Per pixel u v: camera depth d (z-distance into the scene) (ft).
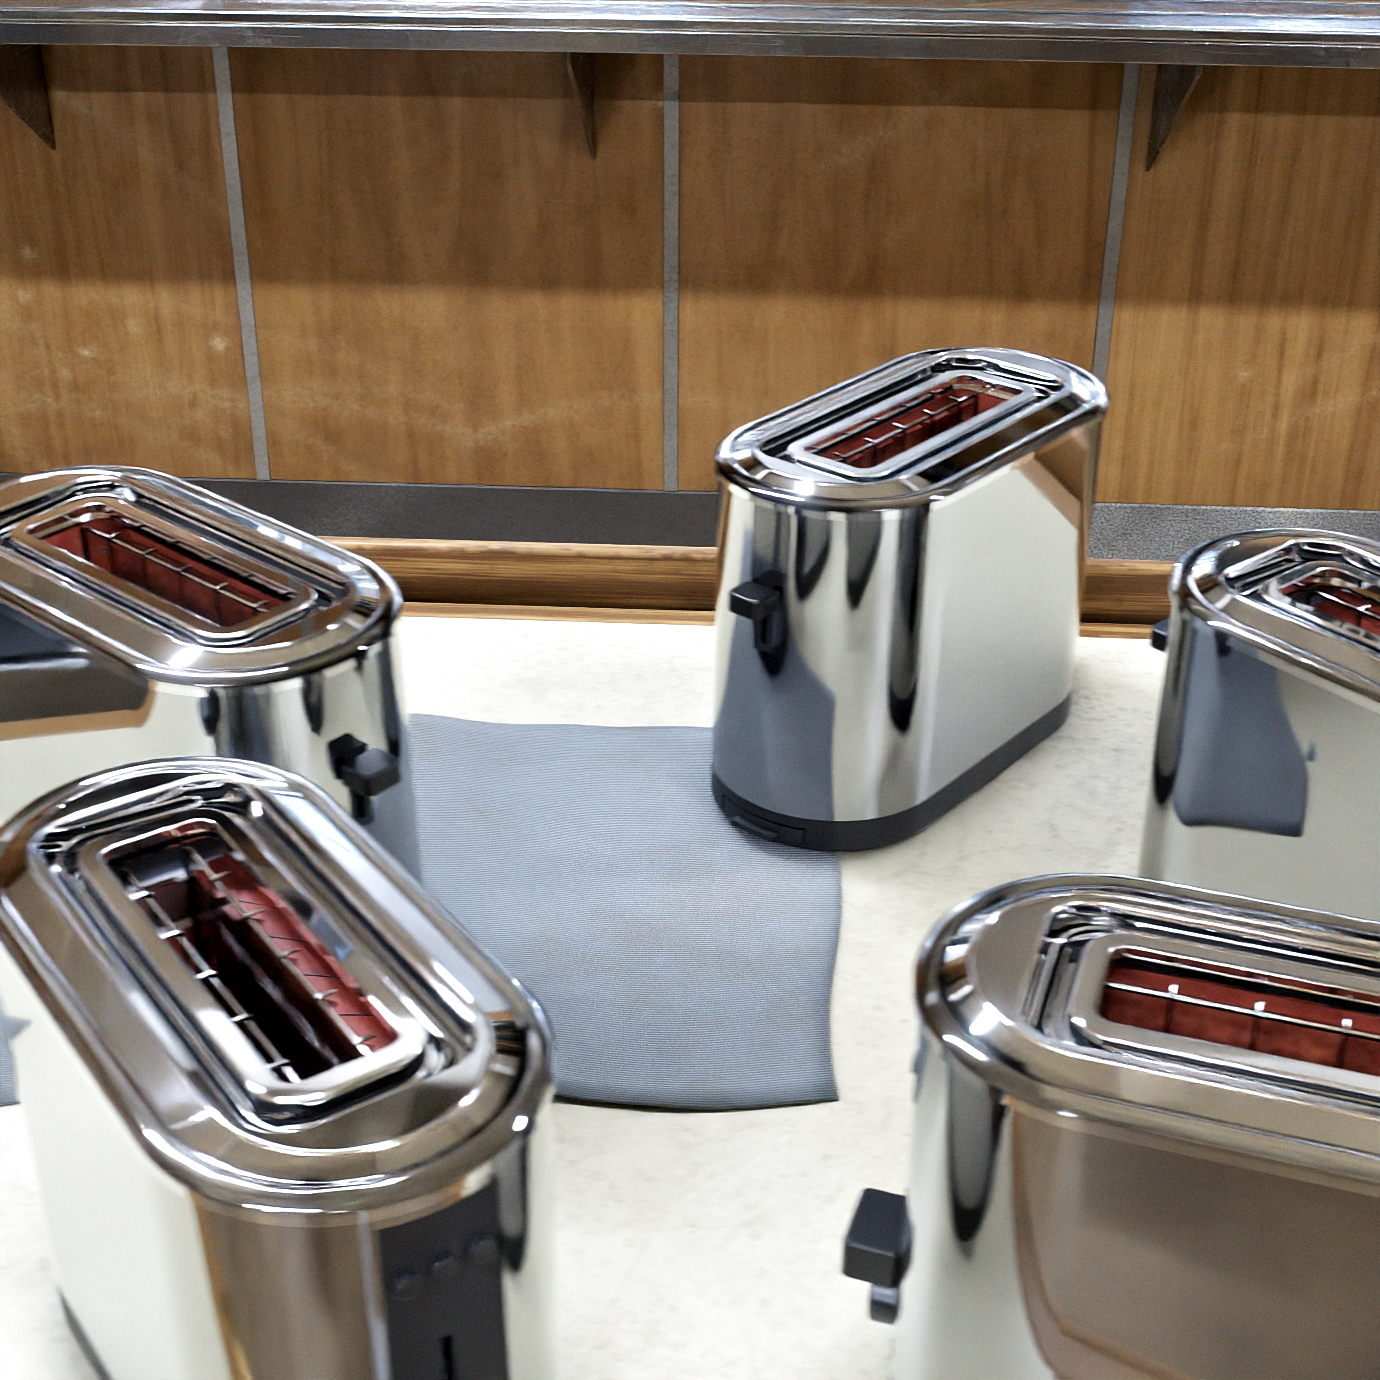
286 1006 2.220
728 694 3.188
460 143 8.984
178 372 9.583
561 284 9.275
